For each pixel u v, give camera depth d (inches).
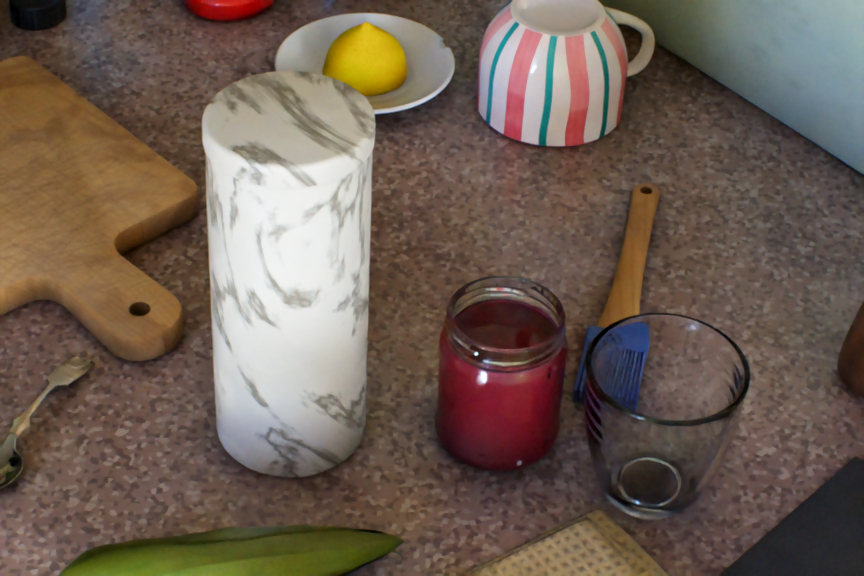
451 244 46.83
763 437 42.06
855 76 48.54
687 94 52.30
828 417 42.62
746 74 51.77
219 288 38.07
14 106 49.31
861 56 48.08
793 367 43.87
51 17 53.51
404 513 39.93
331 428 39.94
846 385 43.35
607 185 48.93
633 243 46.54
